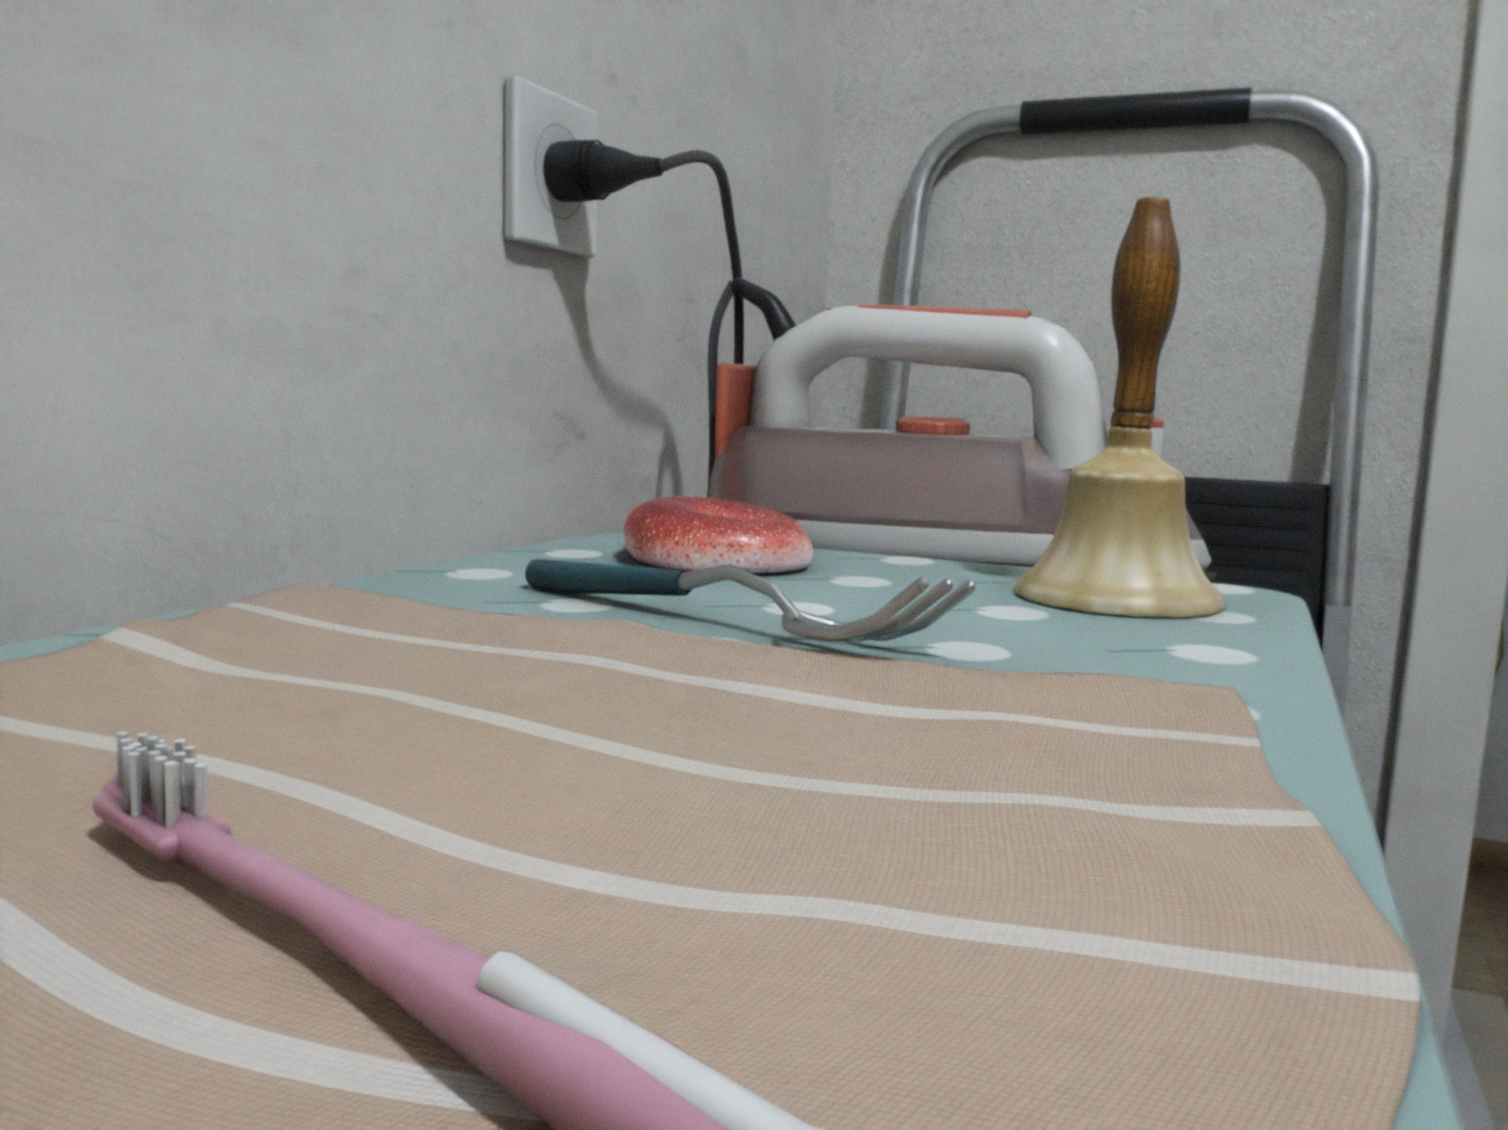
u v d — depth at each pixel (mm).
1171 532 443
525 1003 123
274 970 152
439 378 571
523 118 600
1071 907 180
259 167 457
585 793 225
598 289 701
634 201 731
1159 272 437
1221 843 207
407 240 540
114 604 414
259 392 467
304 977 150
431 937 140
